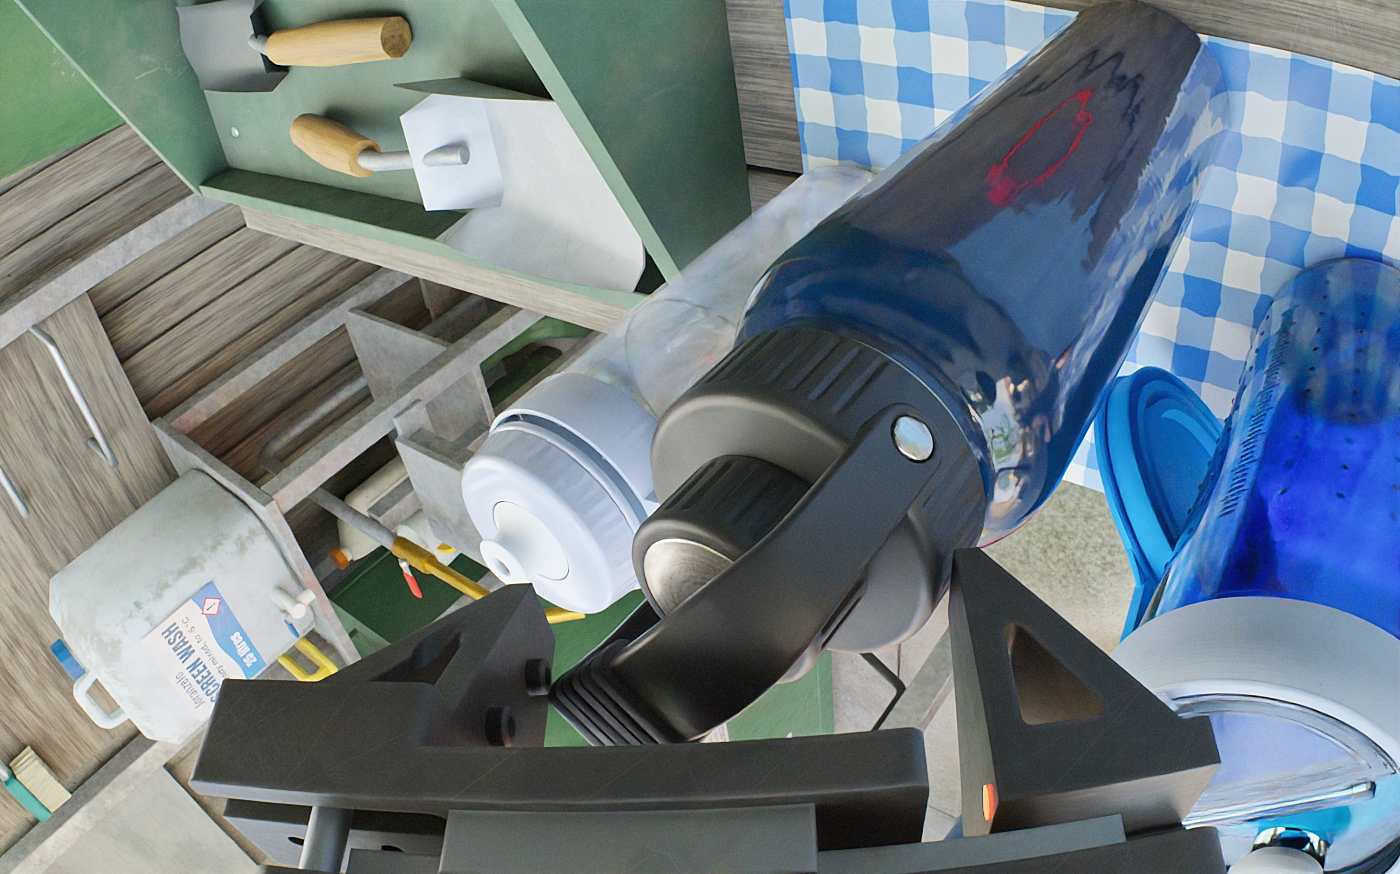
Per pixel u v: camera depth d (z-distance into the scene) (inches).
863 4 14.01
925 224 6.70
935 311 6.25
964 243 6.54
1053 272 6.69
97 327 57.35
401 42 20.46
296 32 21.35
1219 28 10.66
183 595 51.08
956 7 13.06
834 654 87.62
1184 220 9.03
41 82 32.90
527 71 19.22
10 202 52.03
